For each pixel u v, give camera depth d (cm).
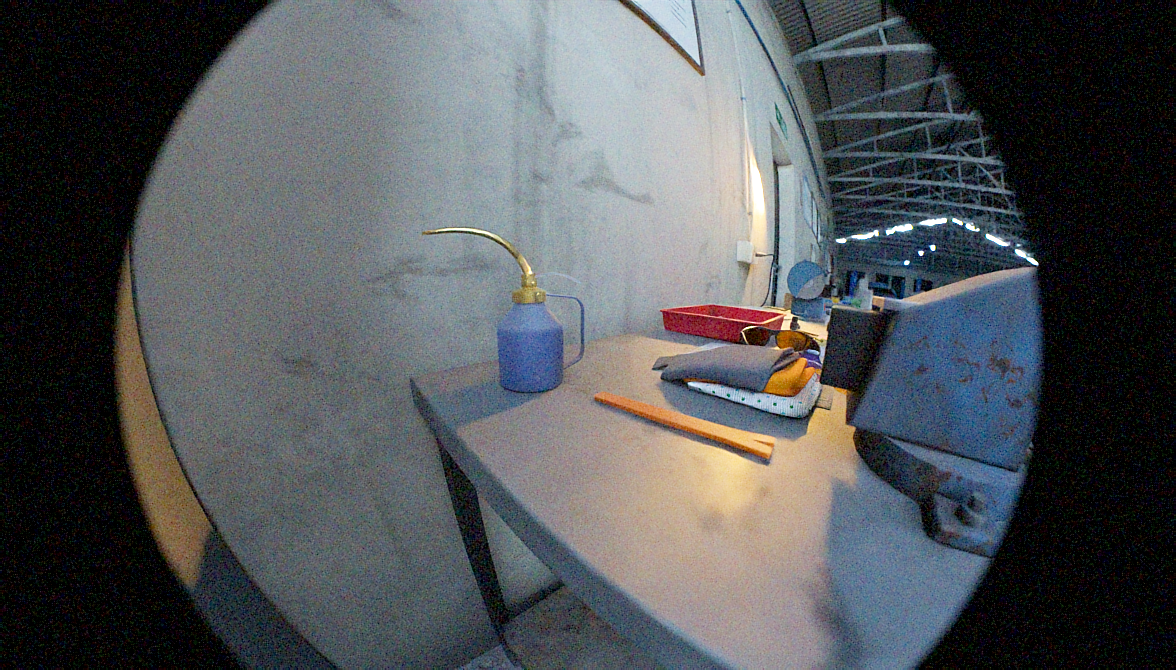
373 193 30.7
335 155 26.0
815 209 332.9
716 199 93.6
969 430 9.7
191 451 18.0
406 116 30.3
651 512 15.4
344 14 18.8
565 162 49.7
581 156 51.8
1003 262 649.5
